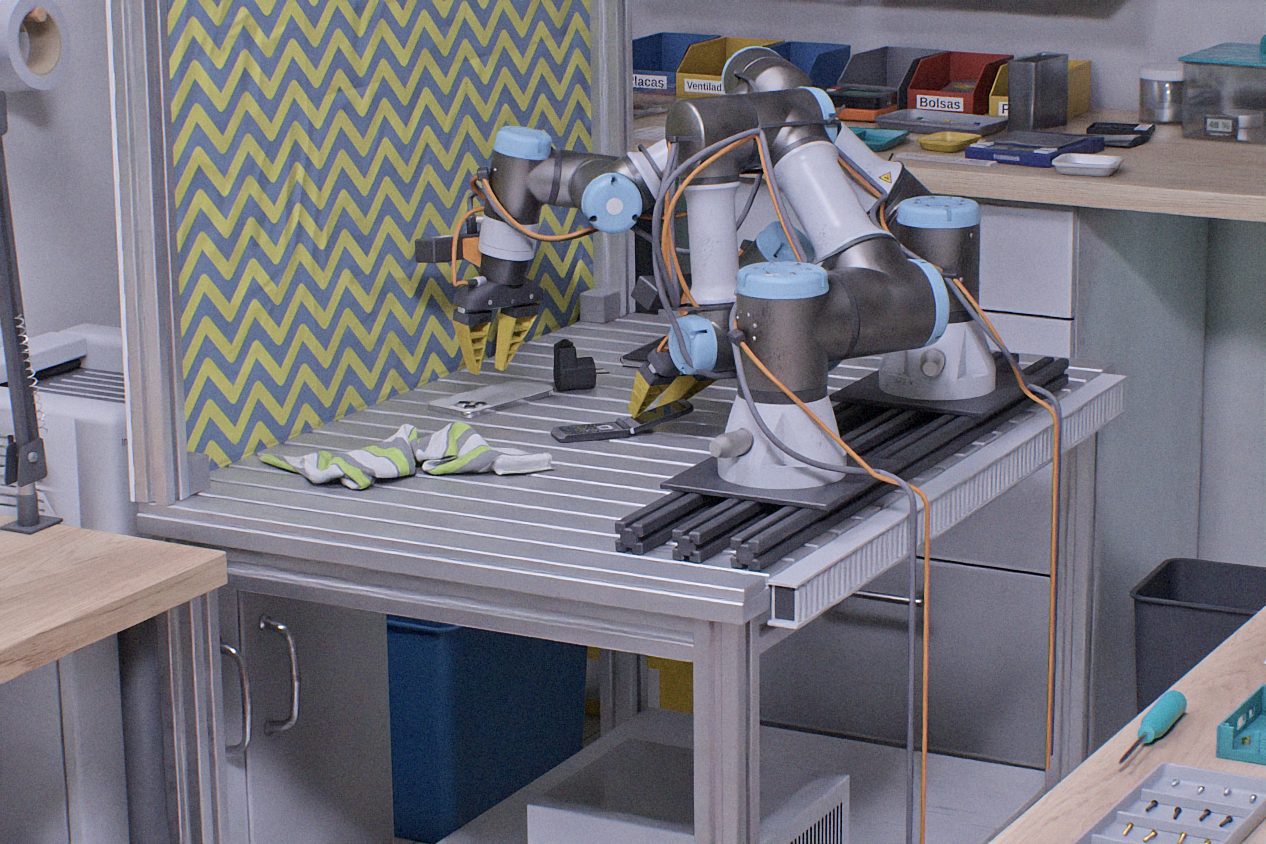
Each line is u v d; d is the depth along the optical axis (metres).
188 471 3.246
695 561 3.006
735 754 2.976
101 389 3.667
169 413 3.202
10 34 3.745
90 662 3.372
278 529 3.161
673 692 4.787
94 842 3.412
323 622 3.756
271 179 3.388
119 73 3.121
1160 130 4.564
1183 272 4.632
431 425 3.524
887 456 3.266
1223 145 4.435
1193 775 2.451
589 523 3.142
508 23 3.791
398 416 3.564
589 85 3.984
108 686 3.404
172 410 3.216
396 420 3.547
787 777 3.581
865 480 3.147
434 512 3.197
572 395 3.653
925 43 4.889
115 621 2.992
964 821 3.779
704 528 3.013
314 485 3.289
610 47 3.960
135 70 3.111
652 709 4.178
